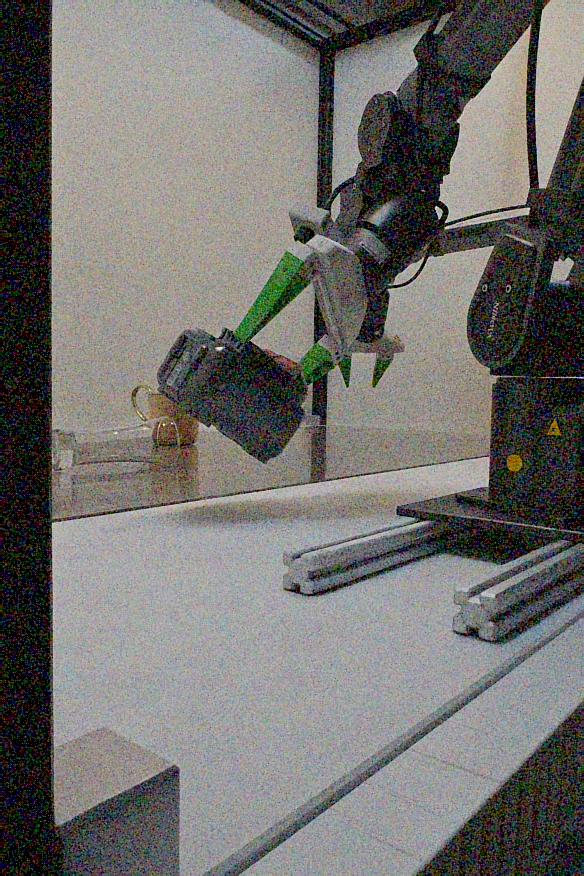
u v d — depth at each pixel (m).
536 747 0.214
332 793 0.184
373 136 0.612
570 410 0.426
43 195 0.111
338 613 0.328
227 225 1.655
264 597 0.350
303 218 0.636
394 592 0.363
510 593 0.302
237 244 1.685
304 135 1.853
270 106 1.745
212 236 1.621
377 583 0.380
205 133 1.585
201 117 1.573
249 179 1.703
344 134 1.877
